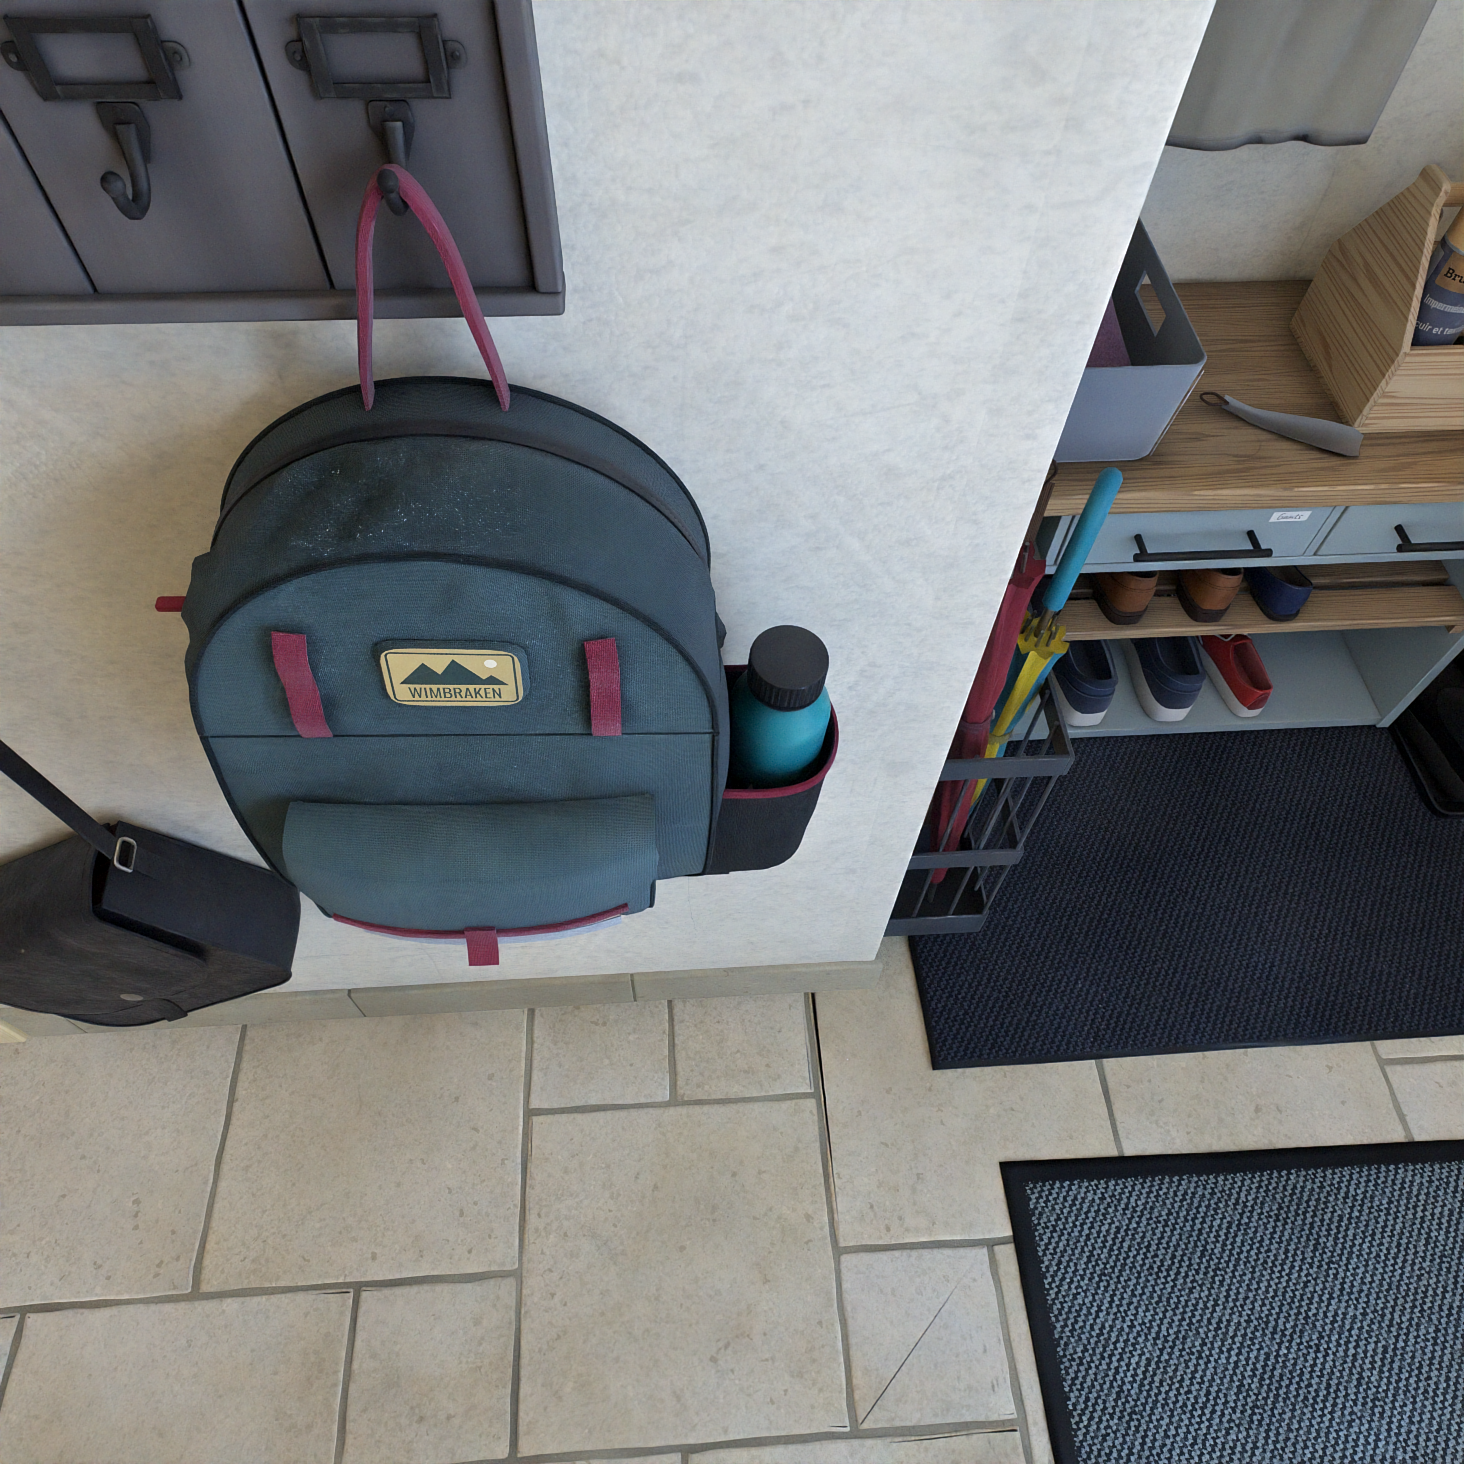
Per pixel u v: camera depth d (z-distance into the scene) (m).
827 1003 1.345
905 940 1.393
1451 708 1.495
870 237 0.510
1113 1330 1.146
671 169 0.477
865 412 0.597
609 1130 1.255
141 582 0.673
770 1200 1.216
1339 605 1.371
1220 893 1.433
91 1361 1.119
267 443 0.542
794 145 0.472
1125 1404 1.109
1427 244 1.049
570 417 0.542
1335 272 1.187
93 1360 1.119
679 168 0.477
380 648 0.539
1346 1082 1.303
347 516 0.498
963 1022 1.328
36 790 0.773
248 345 0.537
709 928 1.184
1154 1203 1.217
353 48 0.413
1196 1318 1.154
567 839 0.610
